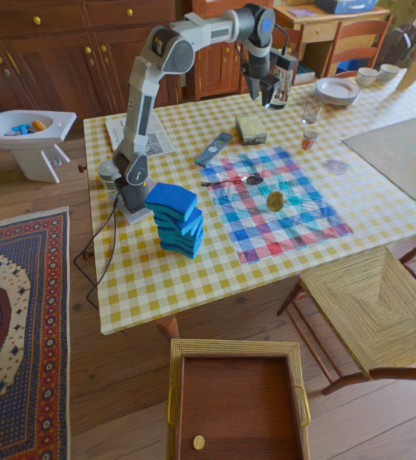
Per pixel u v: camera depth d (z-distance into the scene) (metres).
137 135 0.596
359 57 1.566
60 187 1.878
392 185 0.837
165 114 1.072
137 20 1.686
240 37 0.591
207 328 1.303
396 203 0.791
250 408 0.732
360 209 0.775
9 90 1.769
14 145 1.614
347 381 0.915
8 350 1.227
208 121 1.045
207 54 2.095
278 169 0.875
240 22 0.563
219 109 1.100
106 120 1.041
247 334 1.288
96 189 0.812
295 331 1.298
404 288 0.962
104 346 1.248
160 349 1.243
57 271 1.474
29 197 1.817
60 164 2.014
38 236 1.615
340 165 0.892
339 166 0.888
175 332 0.942
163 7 1.675
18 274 1.460
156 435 1.051
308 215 0.757
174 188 0.556
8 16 1.486
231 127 1.021
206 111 1.089
